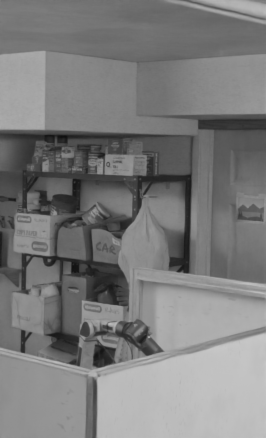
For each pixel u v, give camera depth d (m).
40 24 3.210
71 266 5.629
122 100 4.467
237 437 2.319
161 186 5.158
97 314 4.831
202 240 5.011
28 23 3.191
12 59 4.221
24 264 5.302
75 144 5.621
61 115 4.164
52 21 3.129
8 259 6.110
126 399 1.980
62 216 5.076
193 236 4.994
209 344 2.247
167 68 4.396
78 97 4.238
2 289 6.167
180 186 5.063
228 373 2.278
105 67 4.361
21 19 3.095
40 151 5.293
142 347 3.053
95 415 1.923
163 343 3.634
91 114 4.311
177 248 5.097
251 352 2.350
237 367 2.303
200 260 5.010
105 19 3.054
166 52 4.037
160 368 2.053
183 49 3.905
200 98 4.267
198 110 4.278
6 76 4.256
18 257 6.038
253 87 4.060
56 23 3.176
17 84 4.205
